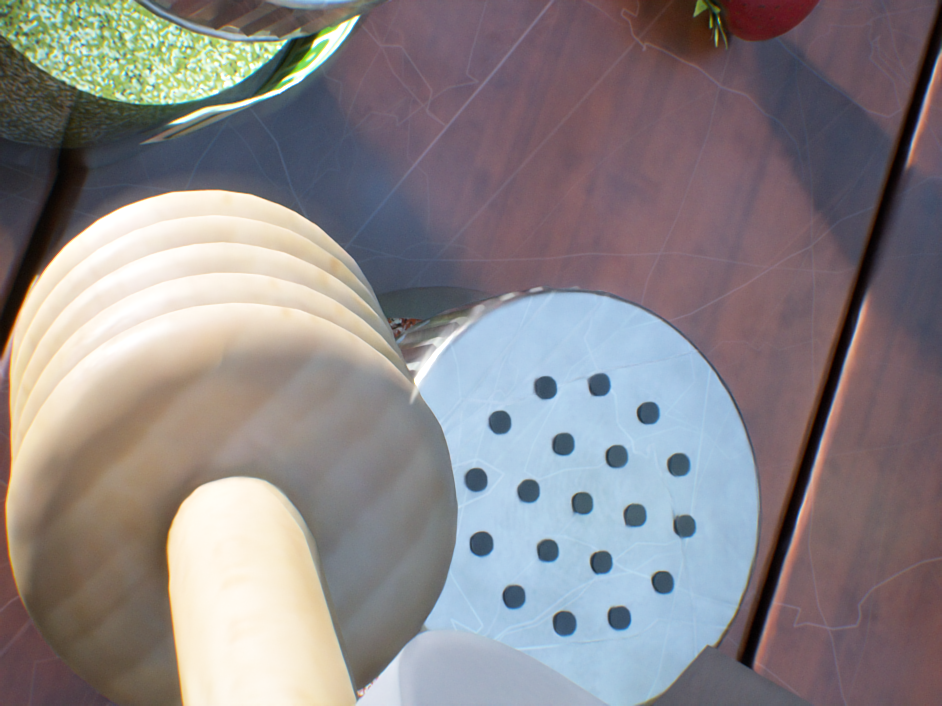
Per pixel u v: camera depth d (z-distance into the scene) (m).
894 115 0.469
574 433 0.320
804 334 0.455
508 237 0.430
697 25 0.451
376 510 0.118
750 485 0.331
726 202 0.451
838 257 0.460
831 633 0.452
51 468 0.115
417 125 0.425
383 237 0.420
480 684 0.058
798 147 0.459
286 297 0.122
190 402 0.115
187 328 0.115
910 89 0.471
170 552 0.113
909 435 0.464
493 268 0.428
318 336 0.116
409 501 0.118
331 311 0.122
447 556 0.121
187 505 0.115
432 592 0.121
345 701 0.095
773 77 0.458
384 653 0.121
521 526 0.315
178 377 0.115
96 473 0.115
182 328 0.115
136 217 0.136
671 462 0.325
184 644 0.103
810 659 0.450
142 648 0.118
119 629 0.118
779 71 0.458
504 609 0.313
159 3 0.318
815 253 0.458
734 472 0.330
